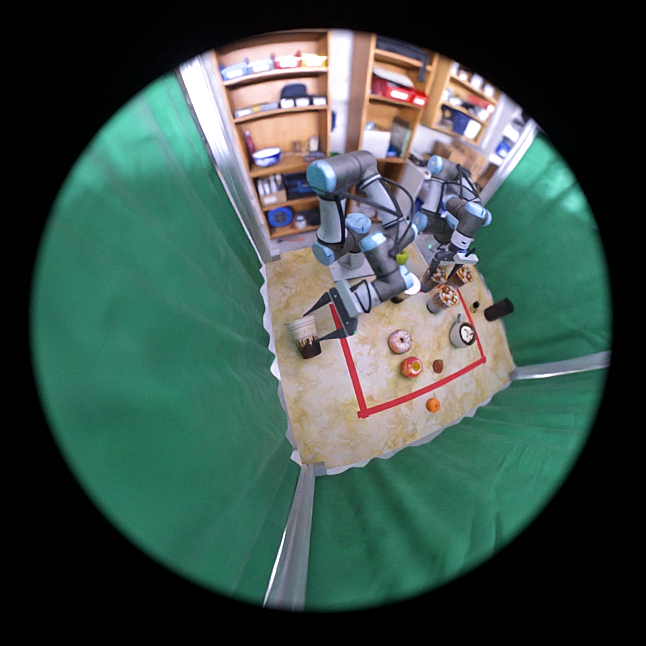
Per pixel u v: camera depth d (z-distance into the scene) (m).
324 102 0.542
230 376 0.265
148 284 0.123
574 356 0.207
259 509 0.170
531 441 0.167
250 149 0.854
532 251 0.351
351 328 0.410
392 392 0.527
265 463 0.276
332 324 0.606
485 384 0.510
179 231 0.184
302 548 0.128
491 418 0.380
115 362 0.074
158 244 0.132
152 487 0.058
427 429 0.476
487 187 0.413
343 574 0.086
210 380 0.199
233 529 0.105
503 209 0.416
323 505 0.278
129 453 0.057
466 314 0.612
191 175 0.198
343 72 0.420
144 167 0.090
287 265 0.689
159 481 0.067
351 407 0.516
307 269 0.681
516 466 0.145
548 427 0.157
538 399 0.265
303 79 0.455
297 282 0.662
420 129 0.752
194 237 0.224
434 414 0.492
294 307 0.629
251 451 0.228
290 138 0.909
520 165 0.228
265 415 0.365
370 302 0.364
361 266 0.665
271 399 0.449
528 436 0.187
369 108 0.701
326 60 0.278
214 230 0.290
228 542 0.083
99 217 0.054
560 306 0.270
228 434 0.201
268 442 0.308
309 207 1.685
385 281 0.365
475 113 0.369
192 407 0.149
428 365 0.551
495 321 0.599
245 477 0.182
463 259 0.374
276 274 0.676
